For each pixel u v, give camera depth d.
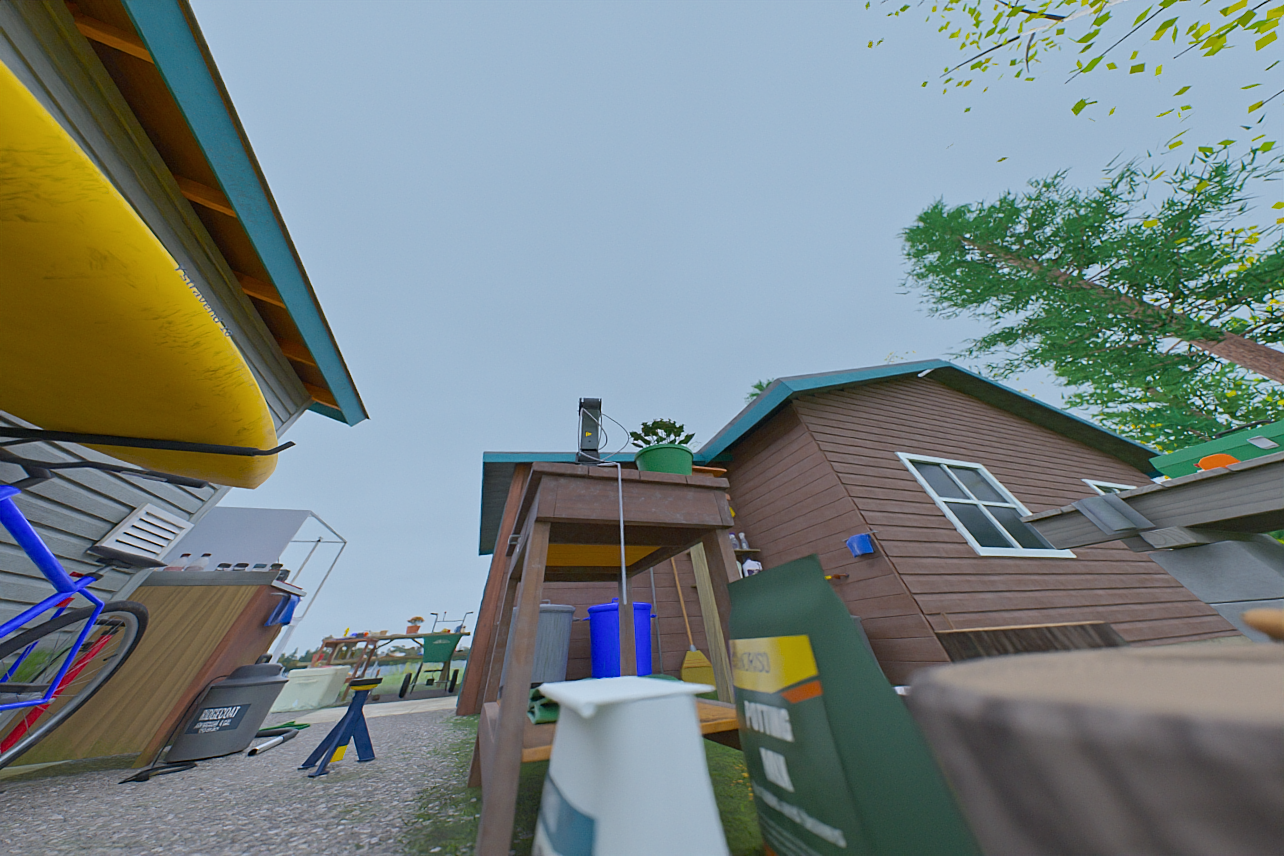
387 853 0.673
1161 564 1.154
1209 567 1.076
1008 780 0.132
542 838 0.361
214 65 1.276
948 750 0.164
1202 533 1.123
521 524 1.210
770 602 0.593
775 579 0.623
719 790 0.847
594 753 0.336
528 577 0.725
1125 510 1.203
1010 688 0.160
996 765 0.135
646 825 0.283
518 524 1.208
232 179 1.504
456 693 3.607
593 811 0.306
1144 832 0.101
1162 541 1.116
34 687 0.925
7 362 0.902
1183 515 1.119
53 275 0.744
